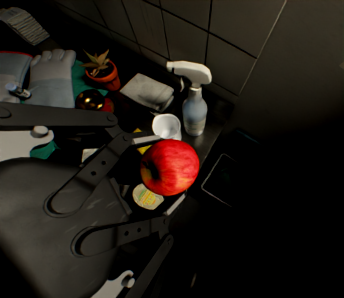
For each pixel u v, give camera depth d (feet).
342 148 1.341
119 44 1.500
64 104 1.342
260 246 4.146
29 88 1.277
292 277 3.466
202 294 3.441
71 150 1.307
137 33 1.234
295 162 2.109
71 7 1.274
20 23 1.351
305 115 1.235
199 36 1.007
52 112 0.190
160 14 0.966
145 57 1.516
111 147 0.274
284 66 0.940
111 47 1.545
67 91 1.383
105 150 0.247
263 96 1.296
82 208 0.198
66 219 0.176
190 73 0.837
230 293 3.597
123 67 1.775
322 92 0.962
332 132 1.236
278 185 3.625
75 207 0.174
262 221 4.126
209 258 3.785
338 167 1.653
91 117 0.248
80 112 0.230
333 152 1.466
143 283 0.245
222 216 4.258
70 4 1.241
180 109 1.776
